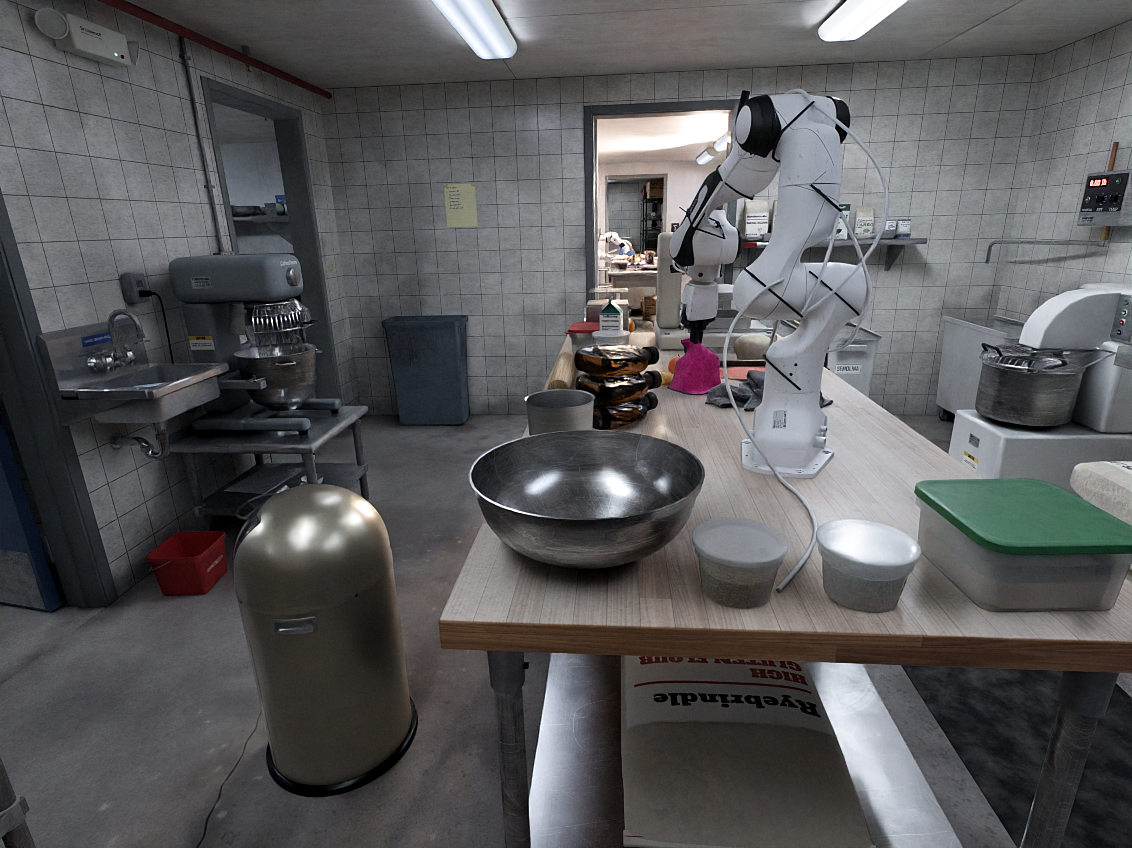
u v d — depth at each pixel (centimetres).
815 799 111.5
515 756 90.4
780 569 87.2
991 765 158.2
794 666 140.4
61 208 219.0
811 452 121.5
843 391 174.7
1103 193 307.8
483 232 425.7
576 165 407.3
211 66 299.6
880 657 74.1
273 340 624.3
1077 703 79.8
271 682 148.6
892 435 138.9
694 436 141.7
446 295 441.4
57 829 149.2
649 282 647.8
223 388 261.3
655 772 116.7
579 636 76.9
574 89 393.5
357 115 409.3
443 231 427.7
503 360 452.6
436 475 355.7
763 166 132.0
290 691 147.7
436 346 424.1
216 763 166.5
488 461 98.6
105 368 226.0
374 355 459.9
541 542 79.0
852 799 112.2
